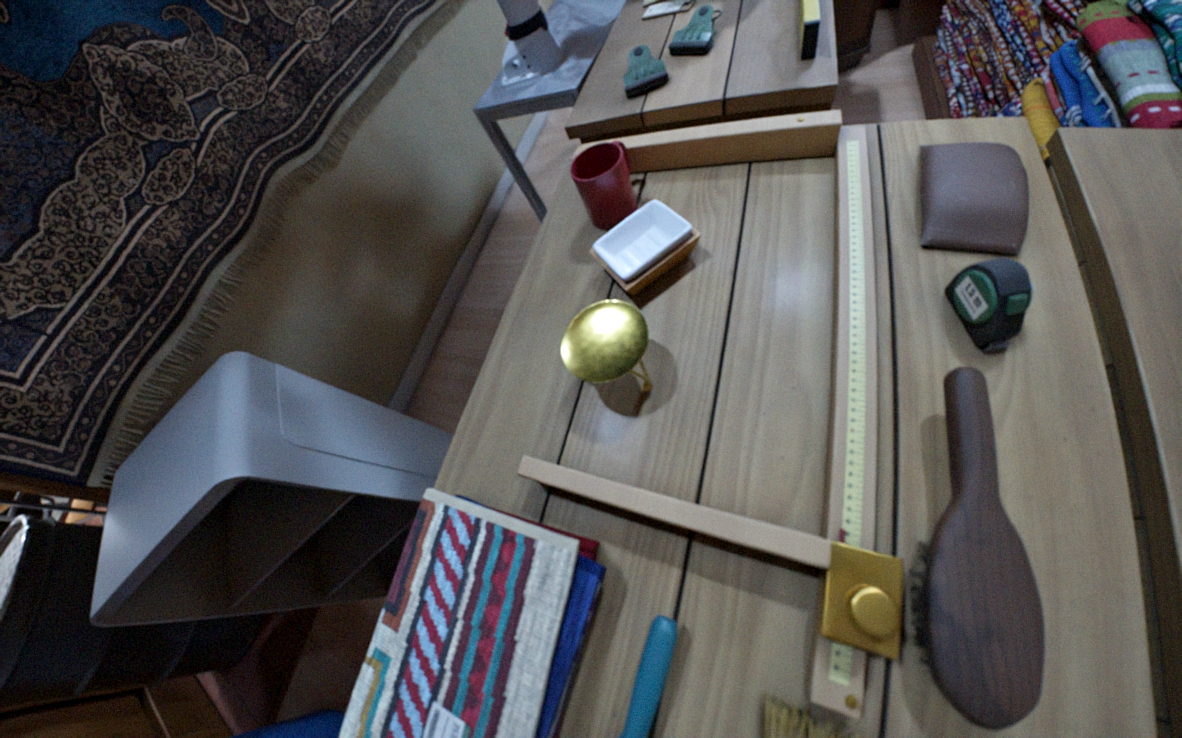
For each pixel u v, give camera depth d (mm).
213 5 853
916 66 1451
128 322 823
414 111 1537
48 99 625
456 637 307
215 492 606
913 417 315
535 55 1033
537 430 454
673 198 539
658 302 469
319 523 828
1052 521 247
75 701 1103
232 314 1062
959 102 1197
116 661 1049
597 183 481
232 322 1065
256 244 1073
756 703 272
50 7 579
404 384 1678
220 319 1035
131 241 802
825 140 452
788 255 430
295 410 813
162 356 895
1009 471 271
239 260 1059
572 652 294
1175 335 268
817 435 339
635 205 547
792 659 276
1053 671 213
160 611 698
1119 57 448
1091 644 210
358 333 1457
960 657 211
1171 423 248
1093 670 204
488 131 1218
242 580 846
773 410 363
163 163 837
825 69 489
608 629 333
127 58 714
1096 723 192
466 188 1883
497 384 510
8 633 814
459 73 1723
